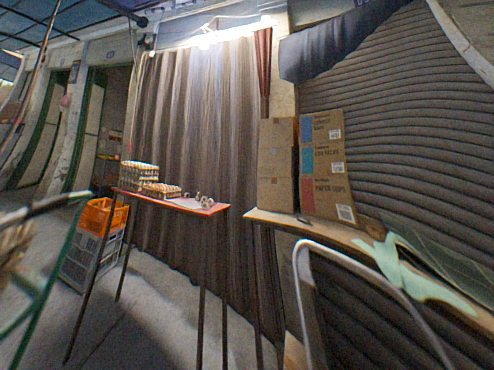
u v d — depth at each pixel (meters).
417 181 1.611
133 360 1.532
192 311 1.738
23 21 4.001
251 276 1.231
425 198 1.566
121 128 5.103
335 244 1.135
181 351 1.555
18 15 3.821
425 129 1.715
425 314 1.442
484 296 1.073
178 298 1.815
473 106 1.673
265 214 1.396
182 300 1.803
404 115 1.829
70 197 0.682
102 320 1.719
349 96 2.226
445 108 1.732
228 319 1.712
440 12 1.975
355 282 1.556
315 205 1.400
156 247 2.027
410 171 1.642
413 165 1.653
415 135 1.732
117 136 4.904
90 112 4.246
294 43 2.465
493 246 1.440
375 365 1.470
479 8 1.803
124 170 2.100
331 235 1.151
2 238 0.731
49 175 3.376
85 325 1.711
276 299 1.541
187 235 1.967
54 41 5.558
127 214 2.307
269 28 2.715
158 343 1.587
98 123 4.348
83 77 4.576
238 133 2.315
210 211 1.550
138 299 1.816
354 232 1.222
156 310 1.743
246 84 2.645
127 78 5.821
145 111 3.054
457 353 1.393
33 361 1.616
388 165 1.713
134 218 2.044
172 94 2.975
